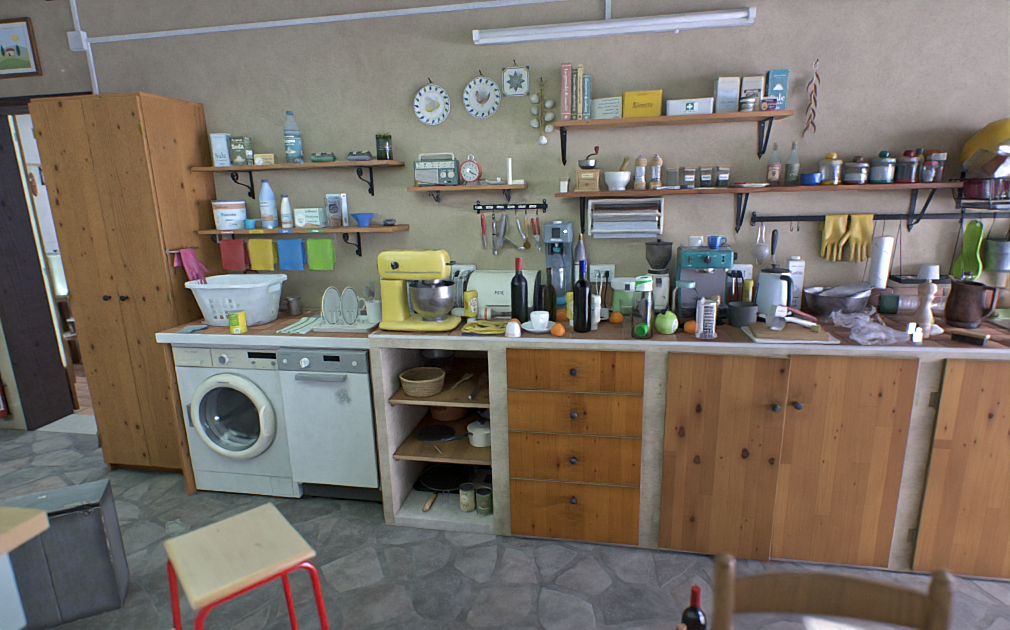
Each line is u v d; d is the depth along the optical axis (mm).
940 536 2139
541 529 2455
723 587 944
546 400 2309
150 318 2894
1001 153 2259
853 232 2541
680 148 2649
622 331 2356
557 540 2483
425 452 2583
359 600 2151
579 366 2248
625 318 2572
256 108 2992
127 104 2635
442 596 2160
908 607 917
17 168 3678
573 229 2830
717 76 2549
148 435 3077
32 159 4960
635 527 2369
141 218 2765
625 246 2802
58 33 3104
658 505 2347
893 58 2408
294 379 2624
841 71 2455
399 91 2830
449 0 2685
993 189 2180
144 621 2076
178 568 1346
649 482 2331
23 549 1972
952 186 2304
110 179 2746
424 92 2795
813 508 2206
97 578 2090
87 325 2979
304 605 2136
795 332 2156
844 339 2143
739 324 2345
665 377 2214
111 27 3037
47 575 2019
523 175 2814
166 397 2994
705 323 2280
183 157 2906
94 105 2668
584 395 2273
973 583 2151
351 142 2939
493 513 2608
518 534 2483
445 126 2828
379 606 2117
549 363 2269
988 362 1966
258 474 2864
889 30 2386
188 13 2939
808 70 2476
